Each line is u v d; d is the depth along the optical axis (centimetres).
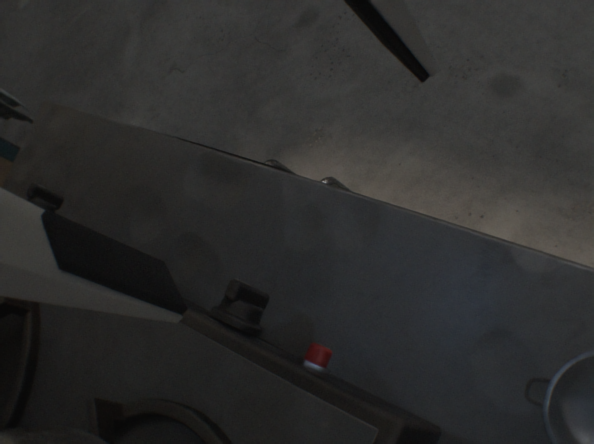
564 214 137.8
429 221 55.3
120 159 78.2
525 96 151.1
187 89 211.4
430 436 45.4
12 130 260.1
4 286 11.0
